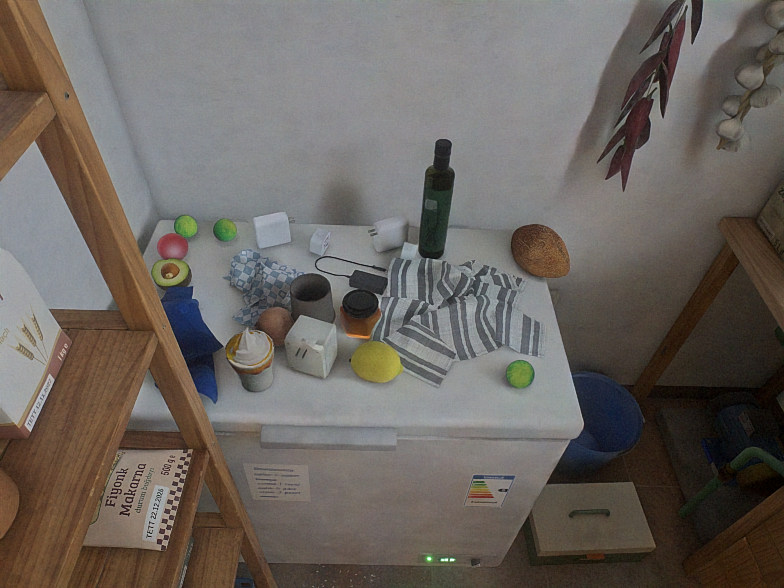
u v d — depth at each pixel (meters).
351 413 0.979
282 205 1.391
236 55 1.113
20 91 0.431
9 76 0.424
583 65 1.121
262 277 1.149
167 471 0.813
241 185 1.347
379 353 0.984
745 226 1.375
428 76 1.141
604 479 1.801
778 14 0.991
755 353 1.828
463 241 1.304
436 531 1.364
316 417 0.973
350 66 1.127
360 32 1.077
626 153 1.174
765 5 1.035
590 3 1.035
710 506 1.689
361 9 1.046
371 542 1.425
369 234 1.311
